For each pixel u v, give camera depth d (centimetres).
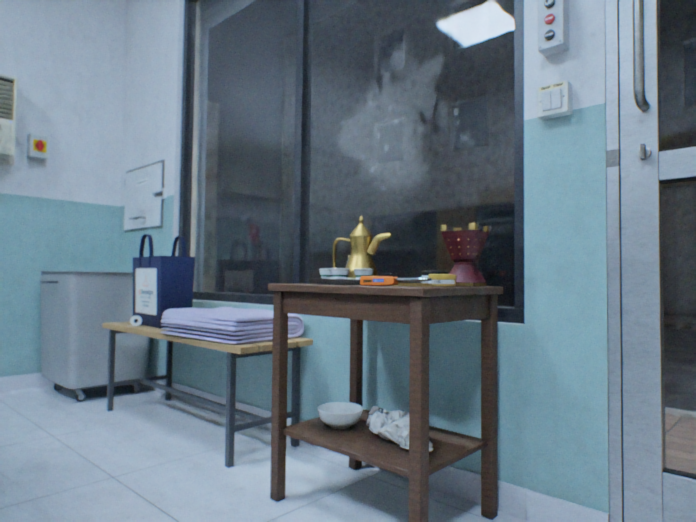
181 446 199.1
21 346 295.7
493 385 142.8
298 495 155.6
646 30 125.7
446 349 161.7
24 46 299.7
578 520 131.7
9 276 291.9
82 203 322.0
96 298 267.3
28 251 299.3
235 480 166.5
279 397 151.7
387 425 142.9
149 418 237.6
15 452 190.3
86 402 266.1
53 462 180.6
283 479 152.3
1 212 289.6
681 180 120.2
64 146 314.8
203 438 209.2
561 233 138.2
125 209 329.9
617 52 130.2
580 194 135.1
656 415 121.3
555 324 138.4
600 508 128.9
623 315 127.0
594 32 134.2
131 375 281.7
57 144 311.9
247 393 233.6
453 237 142.0
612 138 130.2
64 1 316.3
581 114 135.7
